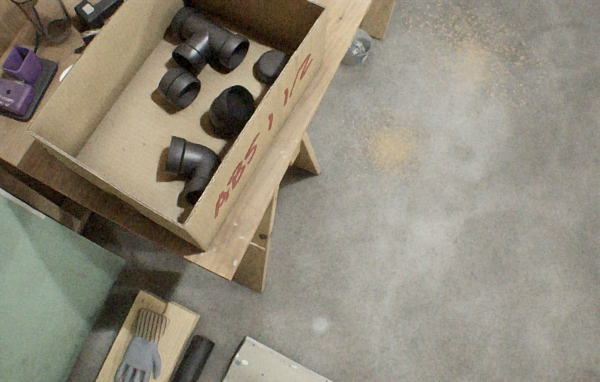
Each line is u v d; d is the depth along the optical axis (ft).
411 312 4.681
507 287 4.767
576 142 5.307
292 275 4.777
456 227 4.960
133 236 4.857
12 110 2.437
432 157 5.195
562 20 5.877
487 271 4.818
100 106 2.448
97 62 2.238
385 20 5.379
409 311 4.684
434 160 5.187
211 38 2.497
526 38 5.747
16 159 2.458
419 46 5.641
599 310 4.687
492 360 4.531
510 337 4.604
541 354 4.545
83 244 3.957
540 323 4.648
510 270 4.824
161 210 2.375
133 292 4.678
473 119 5.355
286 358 4.505
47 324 3.785
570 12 5.932
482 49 5.659
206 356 4.370
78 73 2.141
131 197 1.898
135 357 4.152
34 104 2.524
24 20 3.216
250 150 2.196
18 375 3.556
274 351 4.523
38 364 3.806
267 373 4.325
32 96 2.505
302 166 4.921
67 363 4.273
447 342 4.589
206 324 4.604
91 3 2.792
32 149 2.478
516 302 4.718
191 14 2.537
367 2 2.813
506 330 4.627
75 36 2.712
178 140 2.296
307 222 4.947
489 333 4.618
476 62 5.598
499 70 5.575
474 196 5.069
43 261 3.497
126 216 2.375
